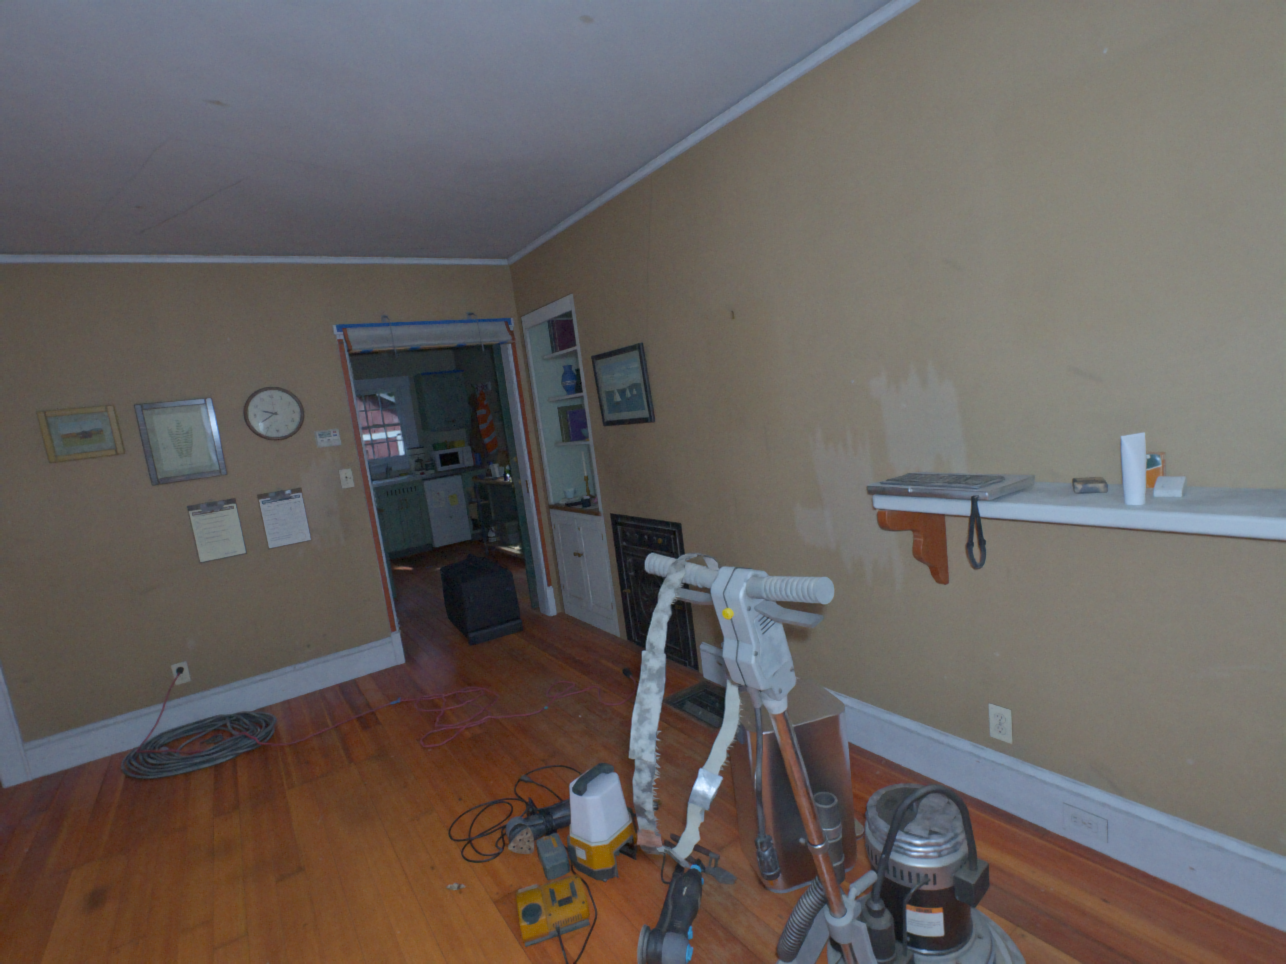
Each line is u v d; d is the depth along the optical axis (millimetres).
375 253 3756
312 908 1941
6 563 2933
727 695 1310
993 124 1681
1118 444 1578
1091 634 1708
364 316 3789
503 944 1721
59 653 3053
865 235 2058
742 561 2854
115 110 1872
